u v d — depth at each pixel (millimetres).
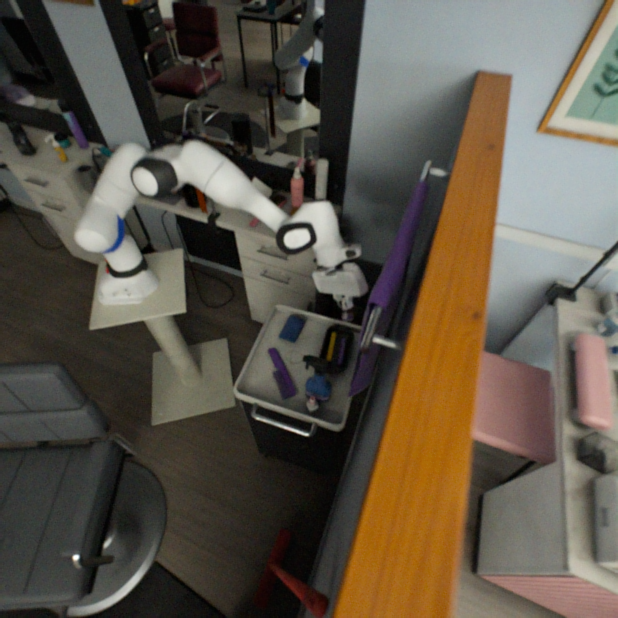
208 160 896
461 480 401
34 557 1103
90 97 1858
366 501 388
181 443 1857
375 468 409
